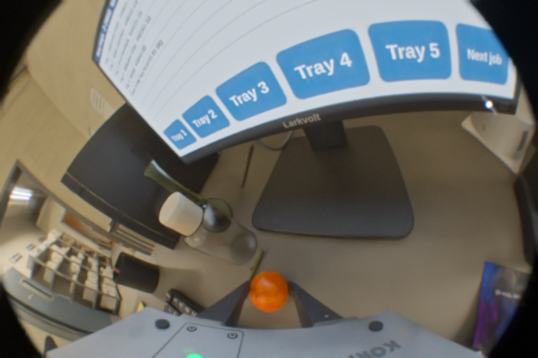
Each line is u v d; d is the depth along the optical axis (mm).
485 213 65
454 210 98
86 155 168
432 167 136
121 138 227
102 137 193
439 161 132
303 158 253
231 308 87
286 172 255
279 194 236
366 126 218
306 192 213
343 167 202
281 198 230
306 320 78
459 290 57
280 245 203
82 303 1077
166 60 114
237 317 95
